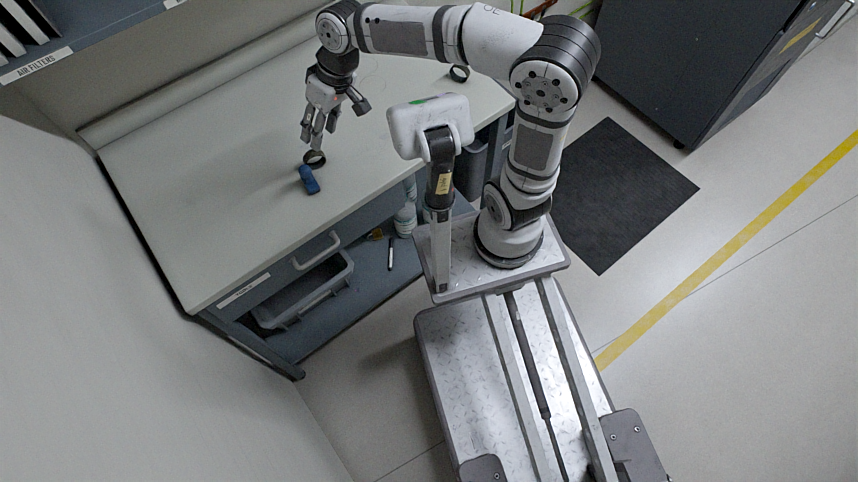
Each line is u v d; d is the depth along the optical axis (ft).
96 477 1.461
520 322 4.253
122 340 2.243
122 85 3.677
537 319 5.305
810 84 7.736
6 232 1.906
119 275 2.758
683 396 5.663
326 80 2.685
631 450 4.228
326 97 2.718
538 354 5.134
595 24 7.670
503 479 4.151
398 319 6.165
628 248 6.511
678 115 6.765
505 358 3.788
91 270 2.436
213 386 3.022
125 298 2.615
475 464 4.209
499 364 5.097
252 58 4.147
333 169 3.730
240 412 3.187
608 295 6.239
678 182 6.957
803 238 6.532
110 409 1.773
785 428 5.482
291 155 3.800
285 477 3.176
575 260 6.470
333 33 2.411
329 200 3.606
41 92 3.360
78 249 2.456
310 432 4.896
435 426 5.583
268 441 3.347
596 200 6.854
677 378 5.756
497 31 1.986
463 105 2.099
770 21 5.105
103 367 1.923
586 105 7.656
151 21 3.474
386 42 2.308
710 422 5.529
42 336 1.675
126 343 2.262
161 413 2.129
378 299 5.600
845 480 5.236
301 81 4.147
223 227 3.525
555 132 2.318
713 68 5.935
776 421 5.517
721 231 6.609
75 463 1.415
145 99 3.811
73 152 3.522
